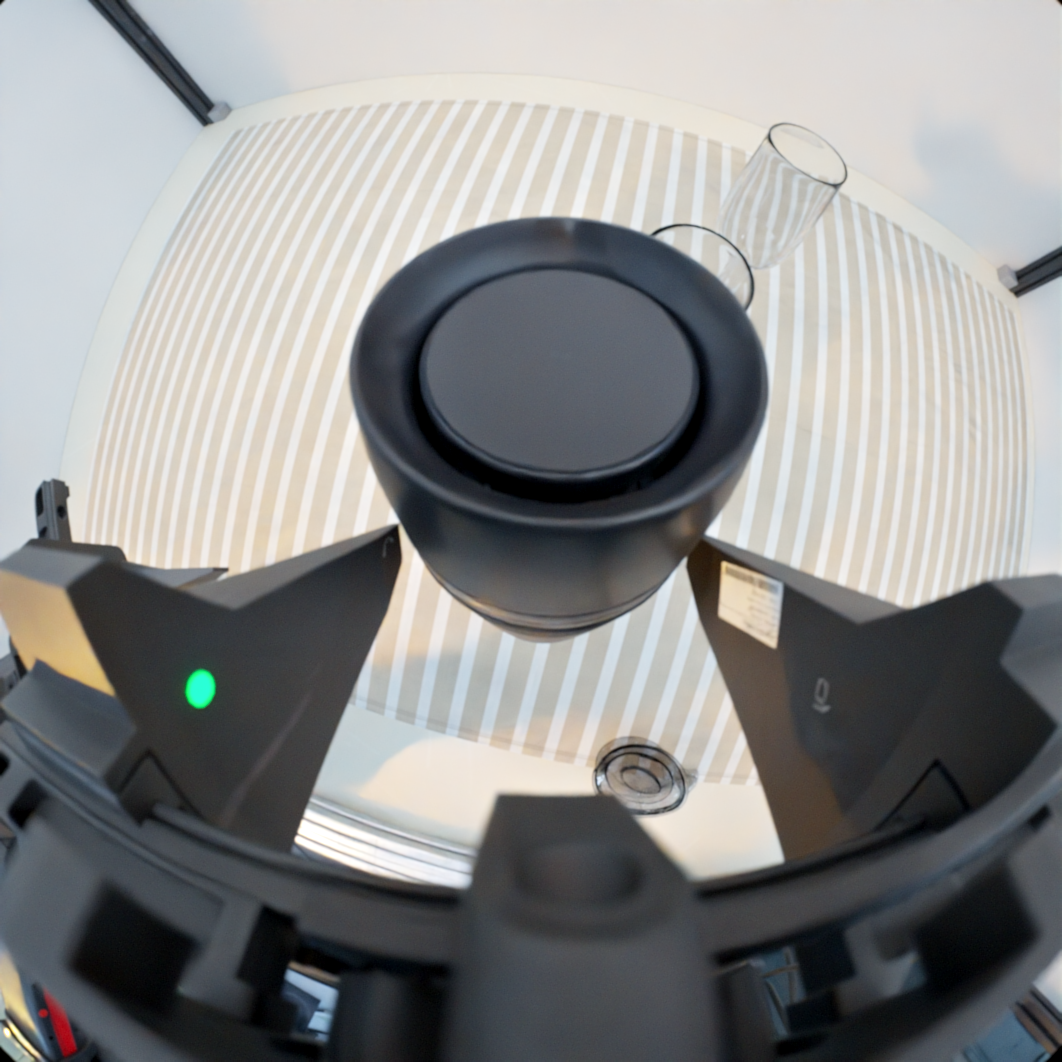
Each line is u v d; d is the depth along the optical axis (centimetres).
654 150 36.7
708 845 36.4
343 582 7.6
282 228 38.5
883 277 35.5
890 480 35.6
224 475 38.6
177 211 39.6
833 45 18.4
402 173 37.9
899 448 35.6
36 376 31.7
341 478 37.9
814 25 17.0
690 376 7.2
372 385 6.7
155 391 39.2
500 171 37.4
